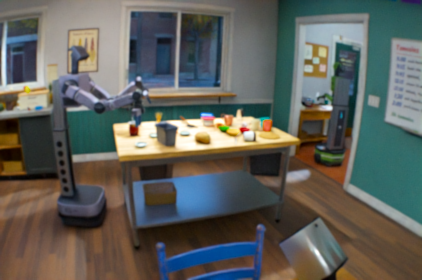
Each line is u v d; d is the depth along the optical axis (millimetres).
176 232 2447
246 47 4378
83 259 1922
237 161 4247
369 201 2946
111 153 4029
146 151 1950
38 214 2412
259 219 2715
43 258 1817
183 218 2243
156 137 2179
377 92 2778
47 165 3128
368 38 2779
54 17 3160
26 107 2952
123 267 1916
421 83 2181
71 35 3341
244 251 1042
